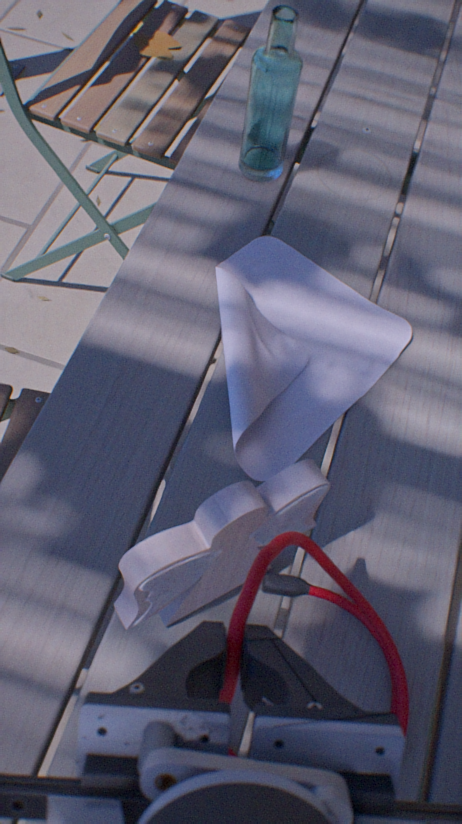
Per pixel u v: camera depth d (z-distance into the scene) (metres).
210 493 0.463
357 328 0.542
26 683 0.395
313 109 0.674
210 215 0.591
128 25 1.199
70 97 1.093
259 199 0.605
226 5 2.052
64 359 1.386
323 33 0.738
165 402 0.495
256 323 0.525
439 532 0.463
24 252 1.514
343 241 0.589
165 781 0.190
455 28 0.766
